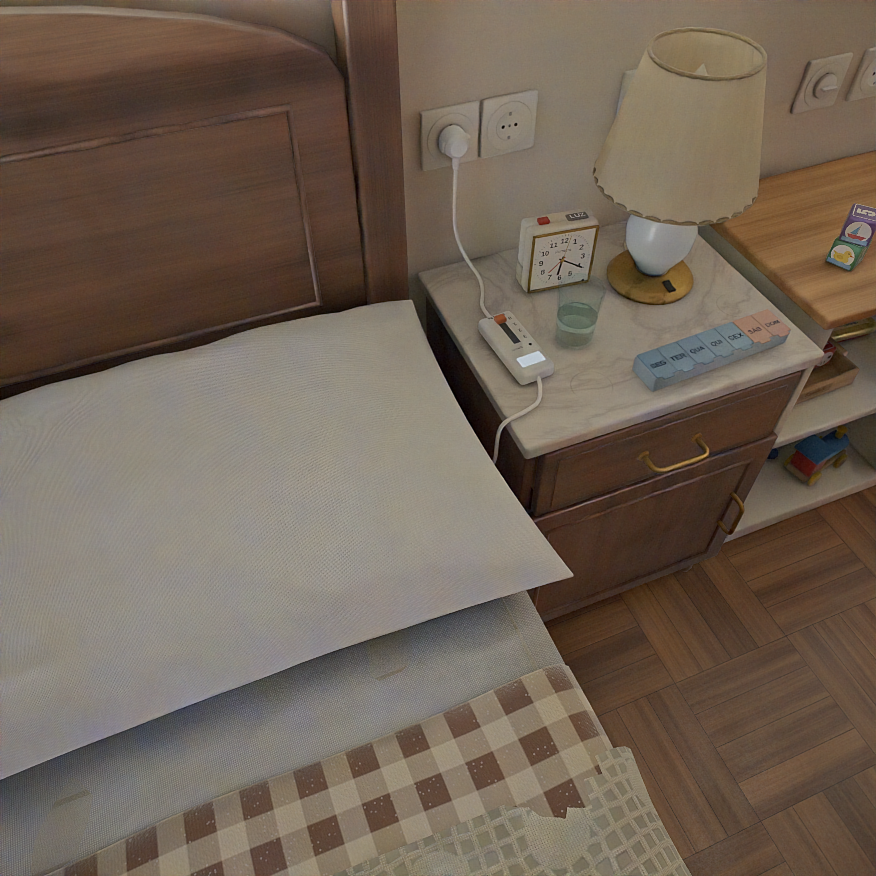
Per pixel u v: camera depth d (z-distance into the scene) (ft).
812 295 3.512
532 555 2.541
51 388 2.890
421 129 3.215
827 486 5.044
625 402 3.163
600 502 3.538
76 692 2.170
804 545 5.006
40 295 2.946
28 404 2.854
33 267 2.856
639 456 3.351
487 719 2.407
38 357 3.136
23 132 2.517
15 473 2.610
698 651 4.525
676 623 4.644
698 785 4.035
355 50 2.685
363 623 2.404
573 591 4.160
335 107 2.859
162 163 2.762
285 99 2.767
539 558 2.545
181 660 2.242
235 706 2.466
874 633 4.599
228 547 2.397
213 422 2.763
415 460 2.622
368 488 2.540
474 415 3.641
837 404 4.300
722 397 3.299
